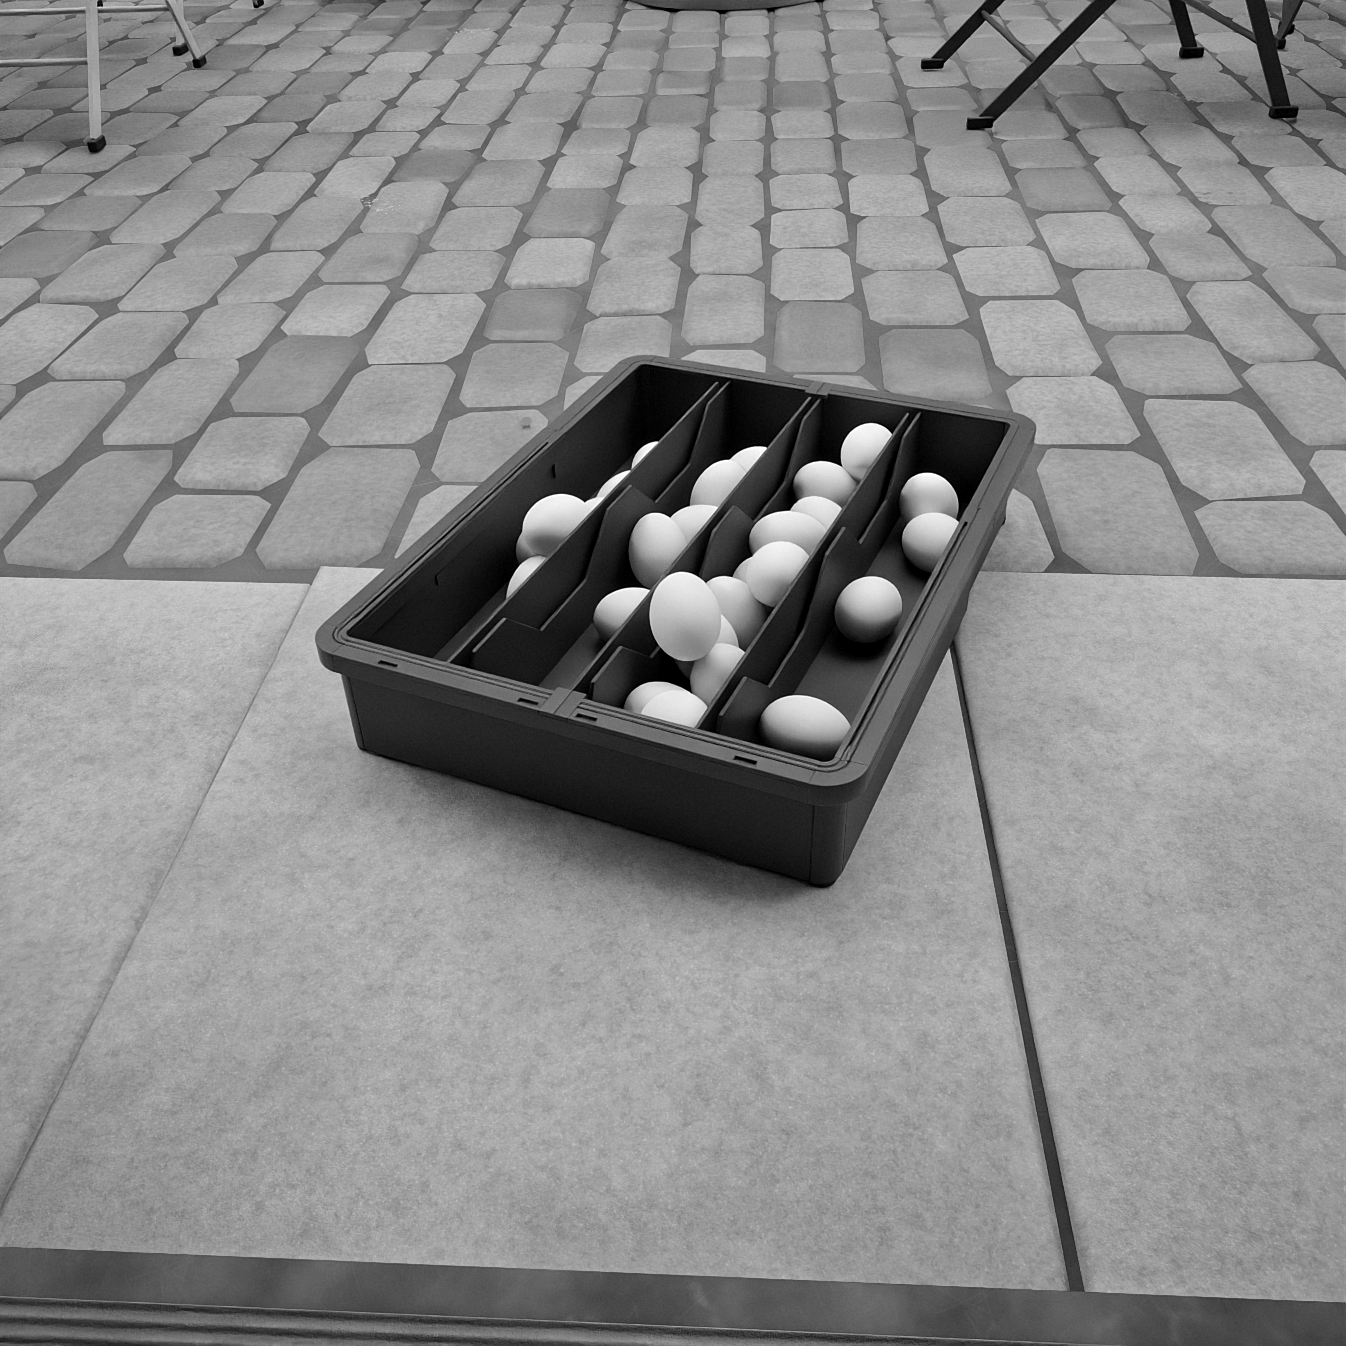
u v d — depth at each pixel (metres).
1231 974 0.662
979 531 0.846
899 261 1.476
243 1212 0.574
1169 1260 0.545
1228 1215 0.560
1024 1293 0.528
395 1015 0.656
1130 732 0.813
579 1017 0.652
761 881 0.722
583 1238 0.559
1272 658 0.868
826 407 1.027
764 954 0.680
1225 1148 0.585
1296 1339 0.510
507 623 0.794
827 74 2.179
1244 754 0.794
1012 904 0.707
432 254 1.537
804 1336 0.514
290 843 0.757
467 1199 0.575
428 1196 0.577
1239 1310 0.520
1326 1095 0.605
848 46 2.330
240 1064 0.636
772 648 0.797
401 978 0.675
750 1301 0.529
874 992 0.659
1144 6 2.517
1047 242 1.523
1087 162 1.761
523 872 0.733
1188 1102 0.604
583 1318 0.525
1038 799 0.768
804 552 0.852
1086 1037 0.634
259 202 1.713
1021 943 0.685
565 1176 0.583
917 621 0.768
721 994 0.661
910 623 0.767
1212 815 0.753
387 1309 0.531
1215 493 1.049
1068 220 1.571
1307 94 1.978
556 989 0.666
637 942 0.690
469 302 1.415
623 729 0.697
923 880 0.718
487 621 0.788
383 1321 0.524
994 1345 0.509
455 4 2.745
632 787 0.731
